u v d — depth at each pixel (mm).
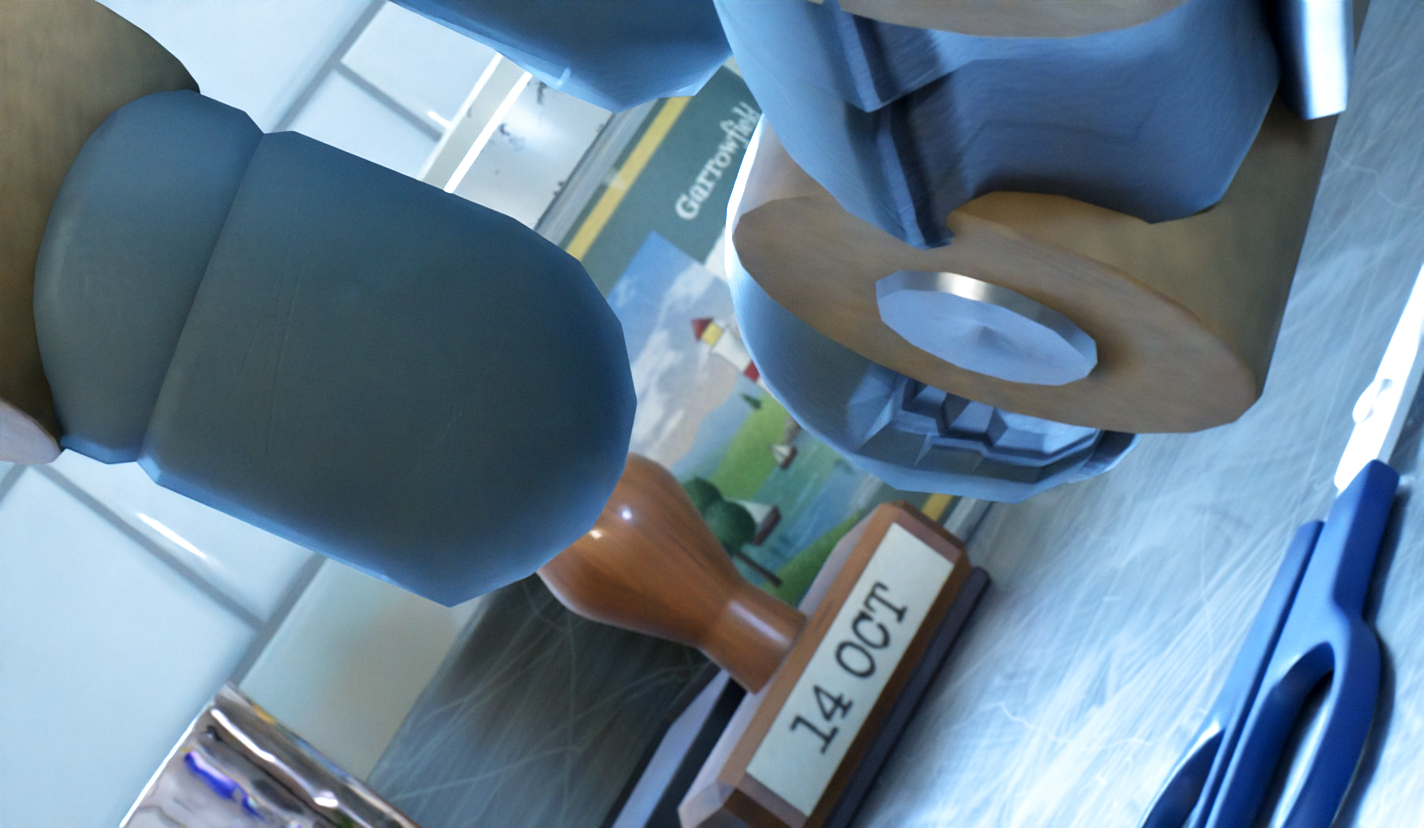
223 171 114
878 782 550
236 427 112
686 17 120
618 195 631
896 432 112
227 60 952
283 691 863
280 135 117
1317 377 437
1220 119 89
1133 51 84
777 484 626
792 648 560
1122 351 95
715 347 626
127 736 847
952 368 102
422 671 875
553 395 113
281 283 112
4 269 112
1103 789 405
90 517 874
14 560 863
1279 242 94
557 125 634
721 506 632
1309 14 88
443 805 842
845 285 99
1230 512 435
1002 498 116
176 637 863
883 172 87
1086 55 84
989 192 90
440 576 114
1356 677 325
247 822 362
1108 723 424
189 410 112
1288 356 462
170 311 112
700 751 671
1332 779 315
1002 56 85
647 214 631
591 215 630
